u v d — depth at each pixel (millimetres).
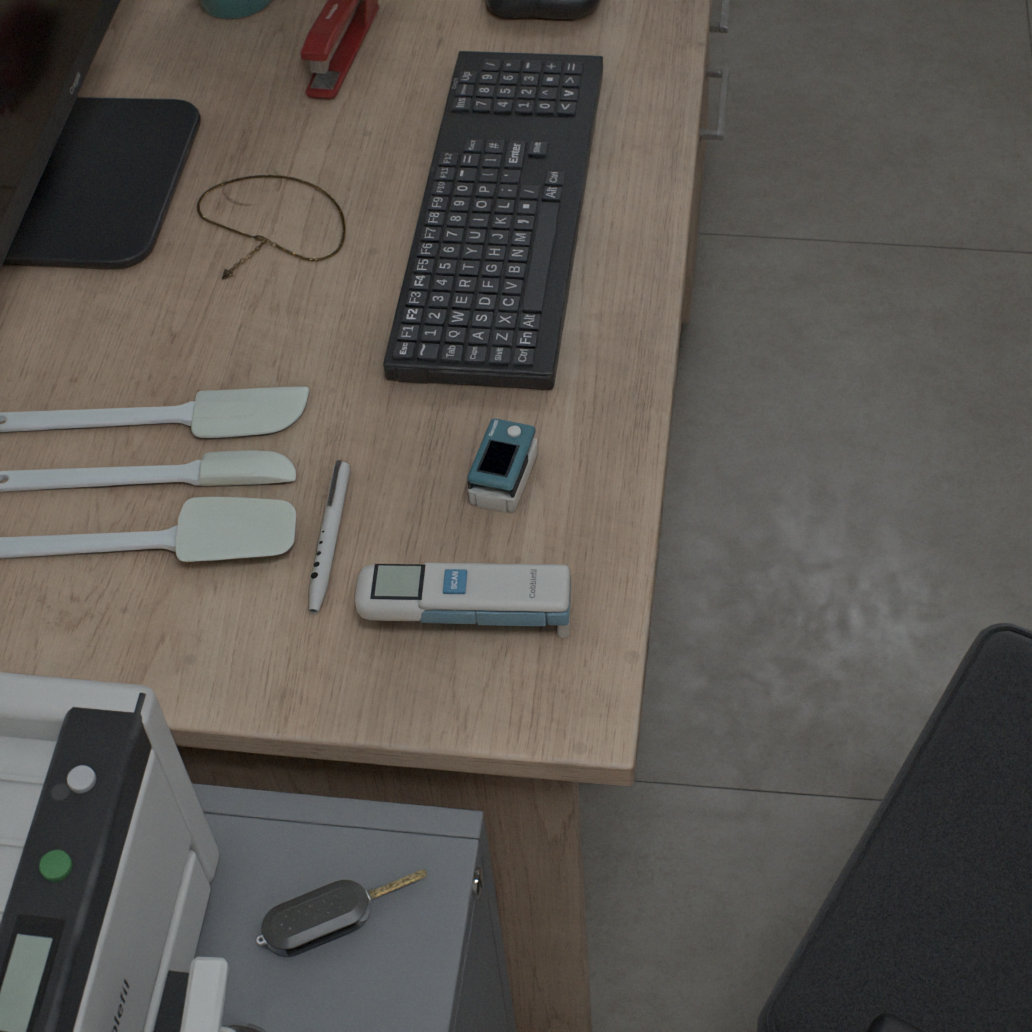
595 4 1699
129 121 1638
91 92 1688
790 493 2276
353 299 1491
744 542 2233
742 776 2029
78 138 1628
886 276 2504
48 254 1533
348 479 1365
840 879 1455
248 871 1204
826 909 1439
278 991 1149
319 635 1284
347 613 1295
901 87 2758
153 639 1290
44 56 1451
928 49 2813
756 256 2543
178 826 1109
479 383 1417
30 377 1460
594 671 1251
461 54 1652
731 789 2020
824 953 1409
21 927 952
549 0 1686
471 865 1197
